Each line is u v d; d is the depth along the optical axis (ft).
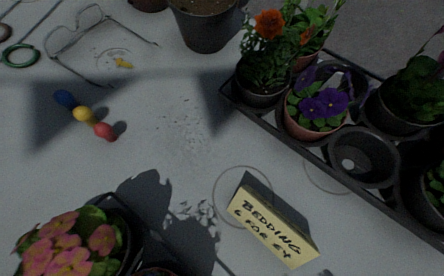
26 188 1.251
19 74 1.519
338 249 1.187
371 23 5.093
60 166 1.299
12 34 1.637
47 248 0.739
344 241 1.202
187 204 1.238
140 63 1.602
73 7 1.764
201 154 1.354
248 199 1.064
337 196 1.289
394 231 1.235
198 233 1.184
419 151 1.339
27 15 1.708
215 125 1.436
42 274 0.810
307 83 1.003
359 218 1.250
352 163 1.370
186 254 1.147
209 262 1.137
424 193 1.026
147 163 1.320
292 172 1.332
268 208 1.043
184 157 1.343
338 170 1.190
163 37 1.704
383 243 1.210
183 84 1.550
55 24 1.692
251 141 1.401
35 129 1.380
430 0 5.363
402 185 1.201
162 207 1.228
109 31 1.698
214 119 1.453
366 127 1.295
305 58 1.322
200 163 1.331
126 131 1.395
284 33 1.065
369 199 1.148
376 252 1.192
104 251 0.777
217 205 1.241
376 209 1.273
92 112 1.316
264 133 1.426
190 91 1.531
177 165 1.322
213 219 1.212
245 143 1.394
